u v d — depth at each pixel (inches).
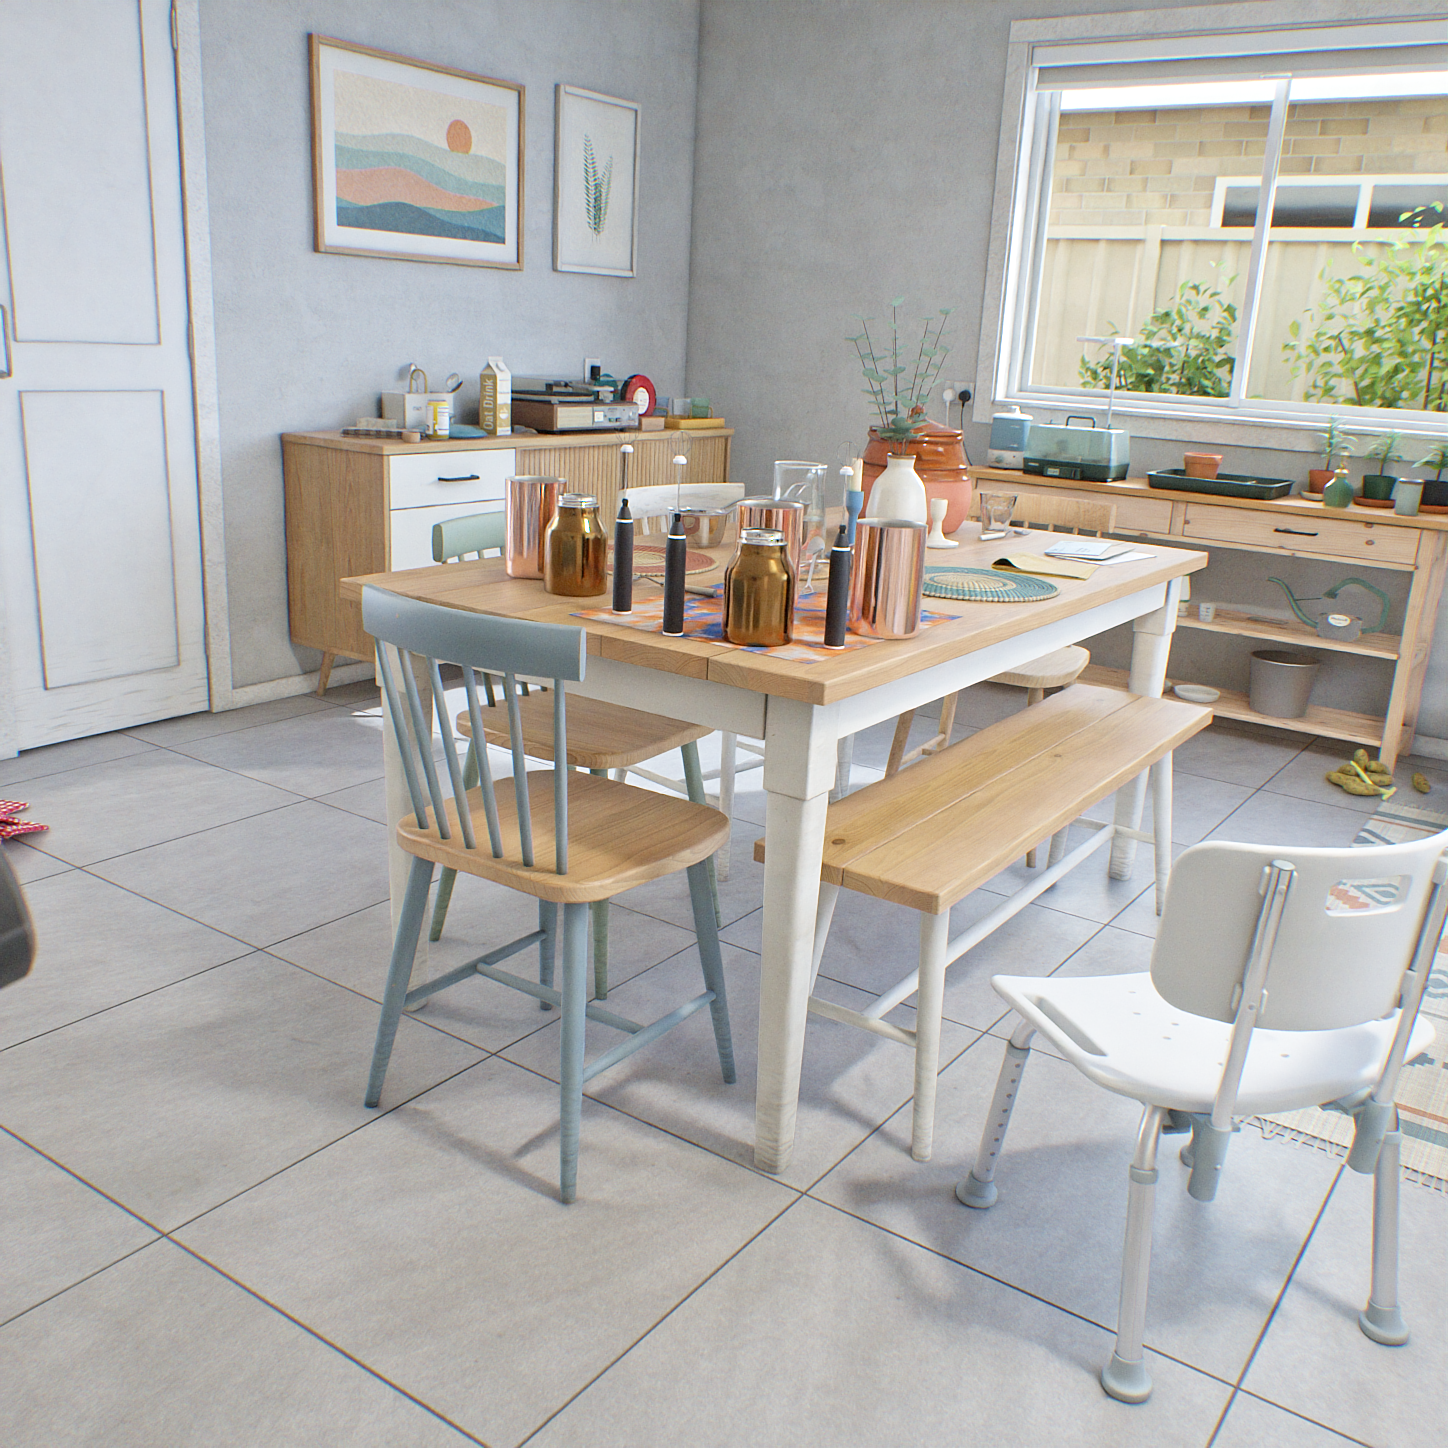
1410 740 167.27
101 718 148.27
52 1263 67.91
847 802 86.39
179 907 108.20
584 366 199.76
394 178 165.15
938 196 189.93
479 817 80.43
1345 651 159.25
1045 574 101.49
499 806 82.40
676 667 72.30
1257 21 162.88
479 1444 58.52
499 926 107.90
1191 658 182.66
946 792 89.31
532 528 88.26
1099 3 172.99
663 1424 60.03
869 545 75.97
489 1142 79.75
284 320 157.06
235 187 148.75
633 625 77.29
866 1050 92.24
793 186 202.21
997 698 184.65
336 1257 69.43
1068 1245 73.40
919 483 106.23
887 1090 87.50
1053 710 110.65
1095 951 109.19
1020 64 179.58
